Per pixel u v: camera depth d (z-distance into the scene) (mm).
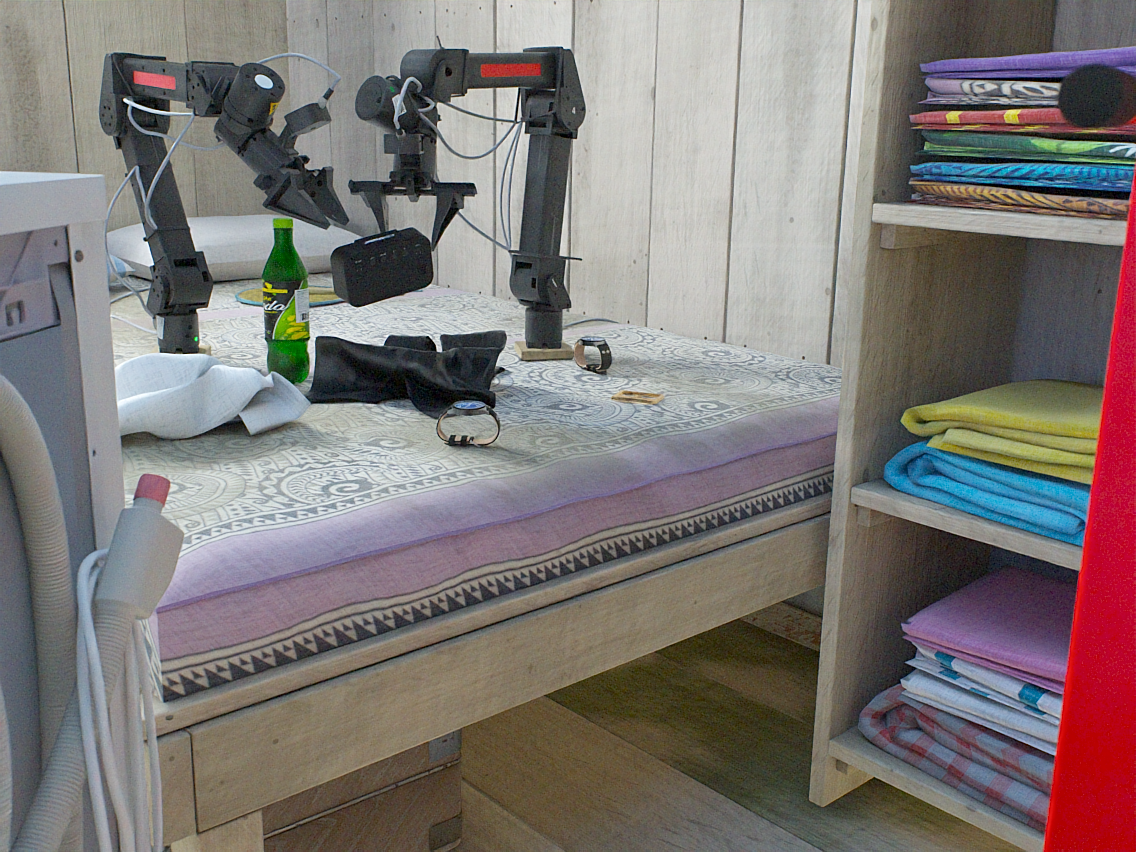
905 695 1586
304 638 1130
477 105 2600
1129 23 1584
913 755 1576
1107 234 1253
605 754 1789
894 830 1616
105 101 1787
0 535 727
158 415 1380
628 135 2286
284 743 1109
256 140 1590
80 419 799
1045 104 1323
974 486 1457
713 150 2132
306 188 1656
